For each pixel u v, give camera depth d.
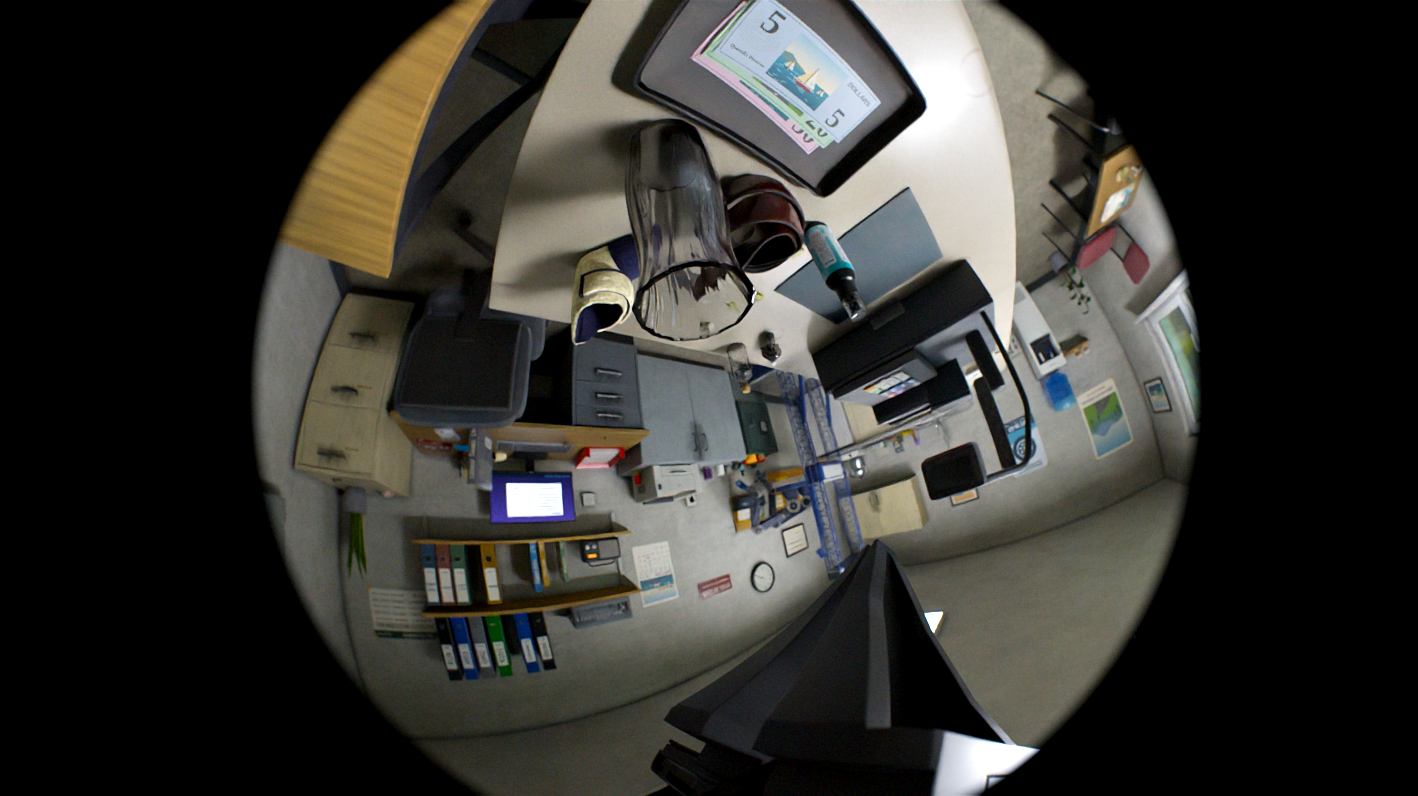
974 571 1.988
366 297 0.835
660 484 1.862
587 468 1.982
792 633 0.063
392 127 0.084
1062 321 1.901
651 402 2.043
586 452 1.656
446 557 0.964
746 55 0.149
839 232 0.369
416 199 0.213
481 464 1.082
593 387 1.589
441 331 0.628
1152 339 0.836
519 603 1.206
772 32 0.130
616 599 1.452
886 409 0.791
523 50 0.412
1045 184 1.010
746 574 2.419
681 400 2.223
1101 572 0.769
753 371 2.763
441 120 0.477
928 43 0.122
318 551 0.458
